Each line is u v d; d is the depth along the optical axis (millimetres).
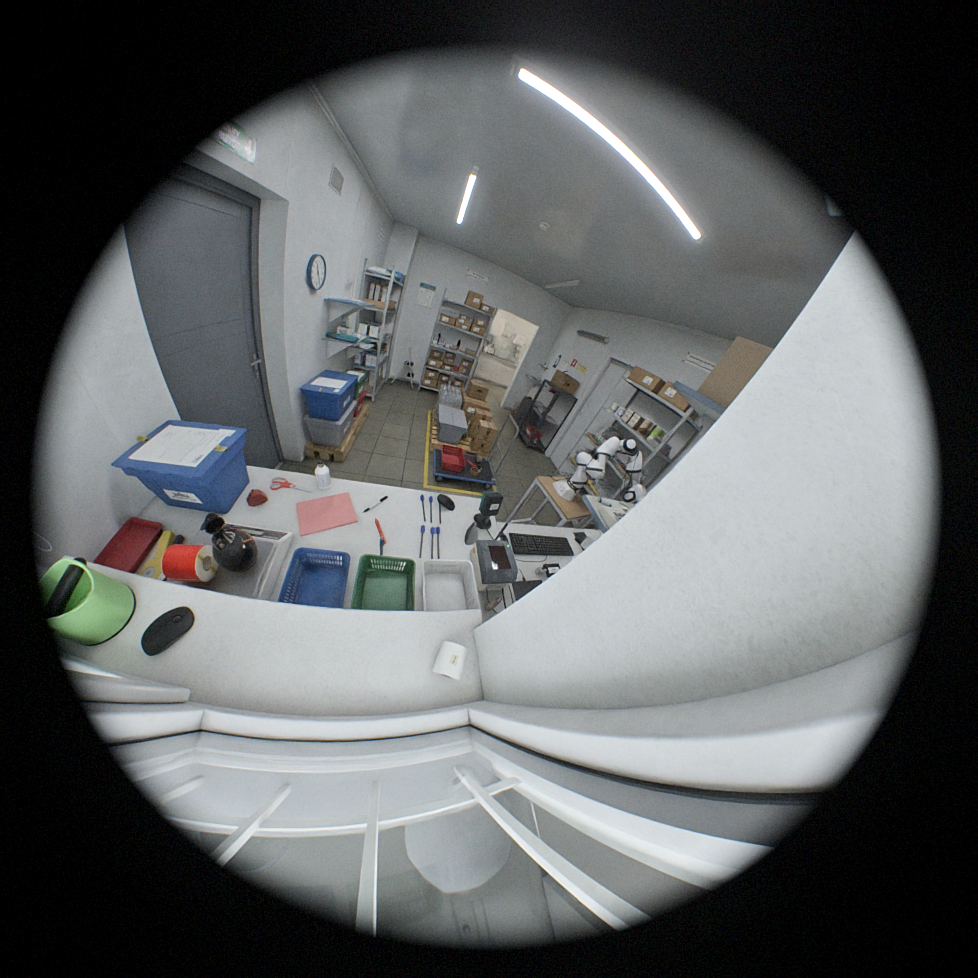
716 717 59
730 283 734
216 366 750
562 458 3698
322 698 251
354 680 293
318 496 812
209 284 501
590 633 183
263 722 166
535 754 136
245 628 261
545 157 554
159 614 183
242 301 747
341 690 273
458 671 334
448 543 917
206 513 530
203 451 451
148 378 334
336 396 1602
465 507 1108
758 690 57
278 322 1004
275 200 501
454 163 749
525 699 244
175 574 285
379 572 710
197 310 506
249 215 477
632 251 1066
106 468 248
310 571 605
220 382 816
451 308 3387
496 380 6530
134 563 285
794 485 67
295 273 902
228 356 812
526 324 5795
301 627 313
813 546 55
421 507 999
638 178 468
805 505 61
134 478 350
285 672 251
